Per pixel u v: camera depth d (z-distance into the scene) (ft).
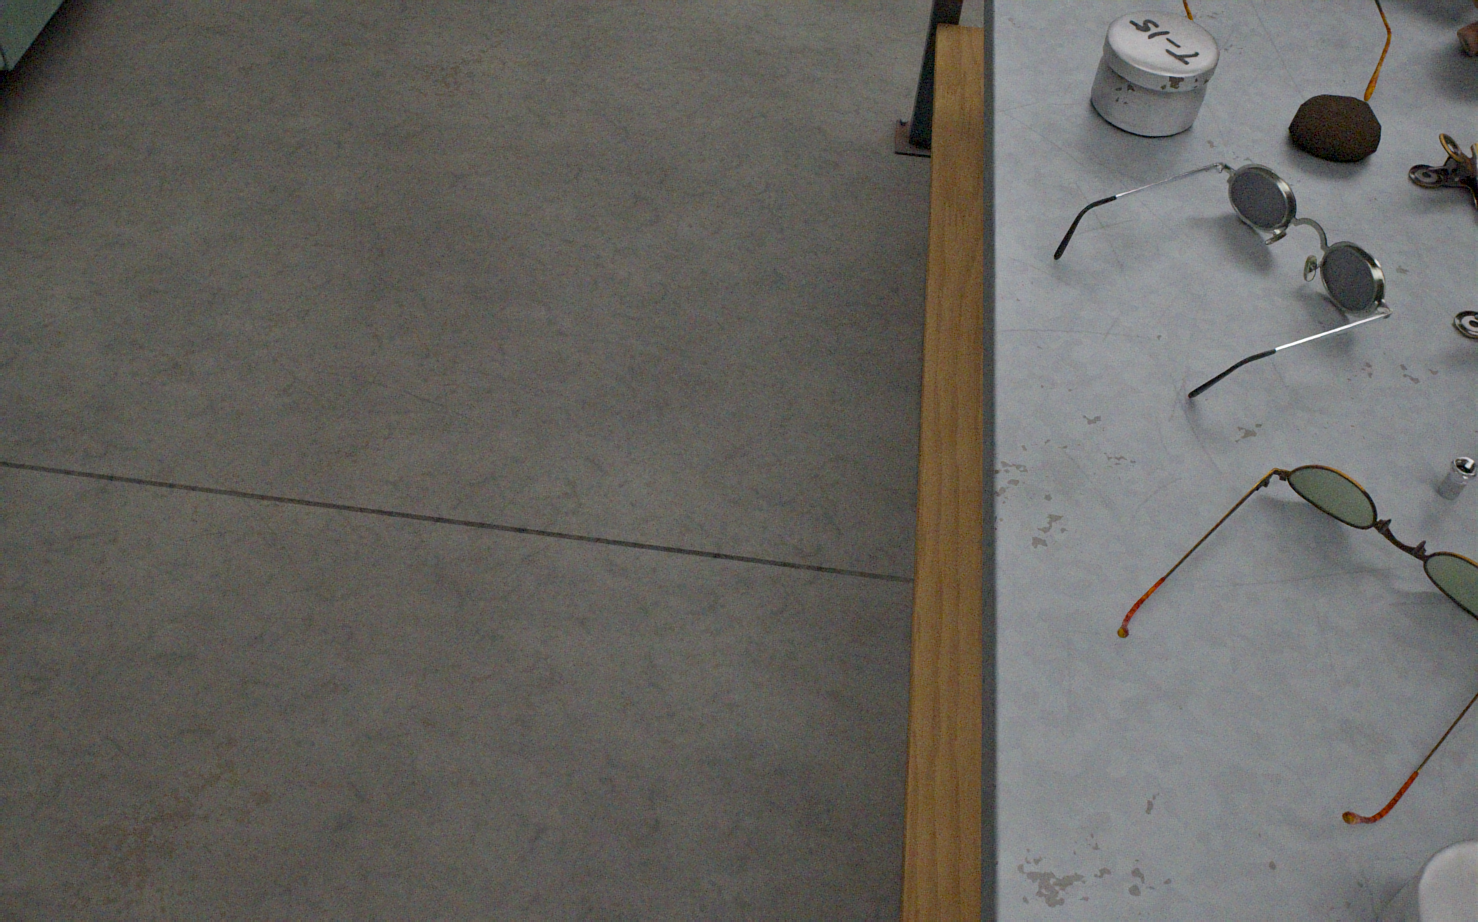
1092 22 2.990
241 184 6.784
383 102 7.240
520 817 4.831
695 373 6.172
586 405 6.021
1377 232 2.609
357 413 5.922
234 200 6.710
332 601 5.334
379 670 5.159
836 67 7.649
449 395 6.013
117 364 6.020
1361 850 1.828
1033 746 1.896
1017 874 1.781
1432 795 1.884
